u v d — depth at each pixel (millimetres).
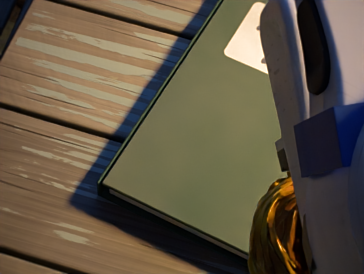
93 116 639
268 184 594
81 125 636
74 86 652
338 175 268
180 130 613
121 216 597
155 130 612
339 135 258
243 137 613
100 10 694
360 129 259
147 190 587
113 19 689
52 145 625
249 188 591
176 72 640
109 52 670
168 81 639
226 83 636
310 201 295
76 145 626
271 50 396
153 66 665
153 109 622
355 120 259
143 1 699
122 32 681
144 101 648
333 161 265
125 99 648
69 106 643
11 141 625
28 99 644
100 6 694
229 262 583
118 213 599
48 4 693
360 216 249
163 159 600
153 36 680
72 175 613
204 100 628
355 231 253
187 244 589
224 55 650
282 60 384
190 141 609
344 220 261
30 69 659
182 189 589
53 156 620
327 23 284
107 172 597
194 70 641
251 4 677
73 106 643
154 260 581
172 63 668
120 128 635
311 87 298
